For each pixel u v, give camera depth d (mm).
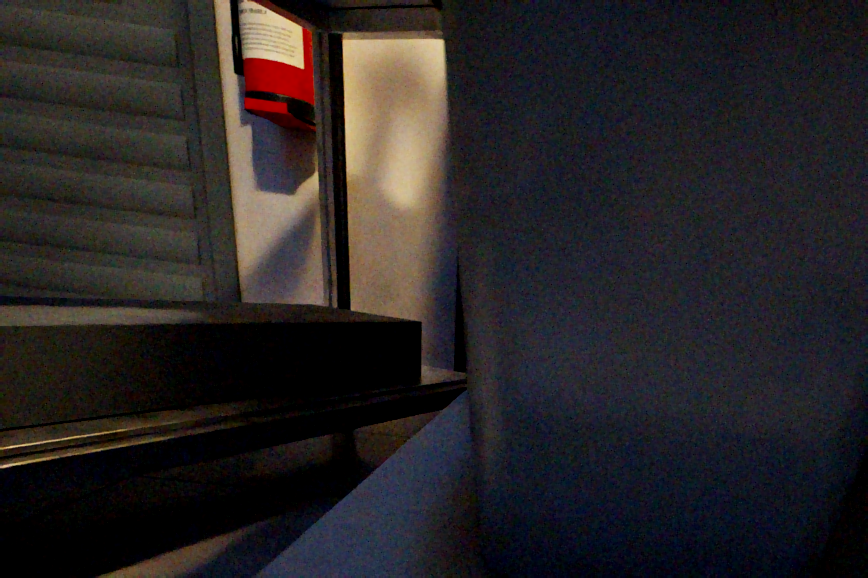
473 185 225
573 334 243
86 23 1536
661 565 290
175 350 754
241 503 902
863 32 201
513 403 256
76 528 769
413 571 300
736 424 260
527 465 267
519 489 273
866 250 230
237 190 1582
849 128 213
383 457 1192
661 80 206
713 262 232
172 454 705
